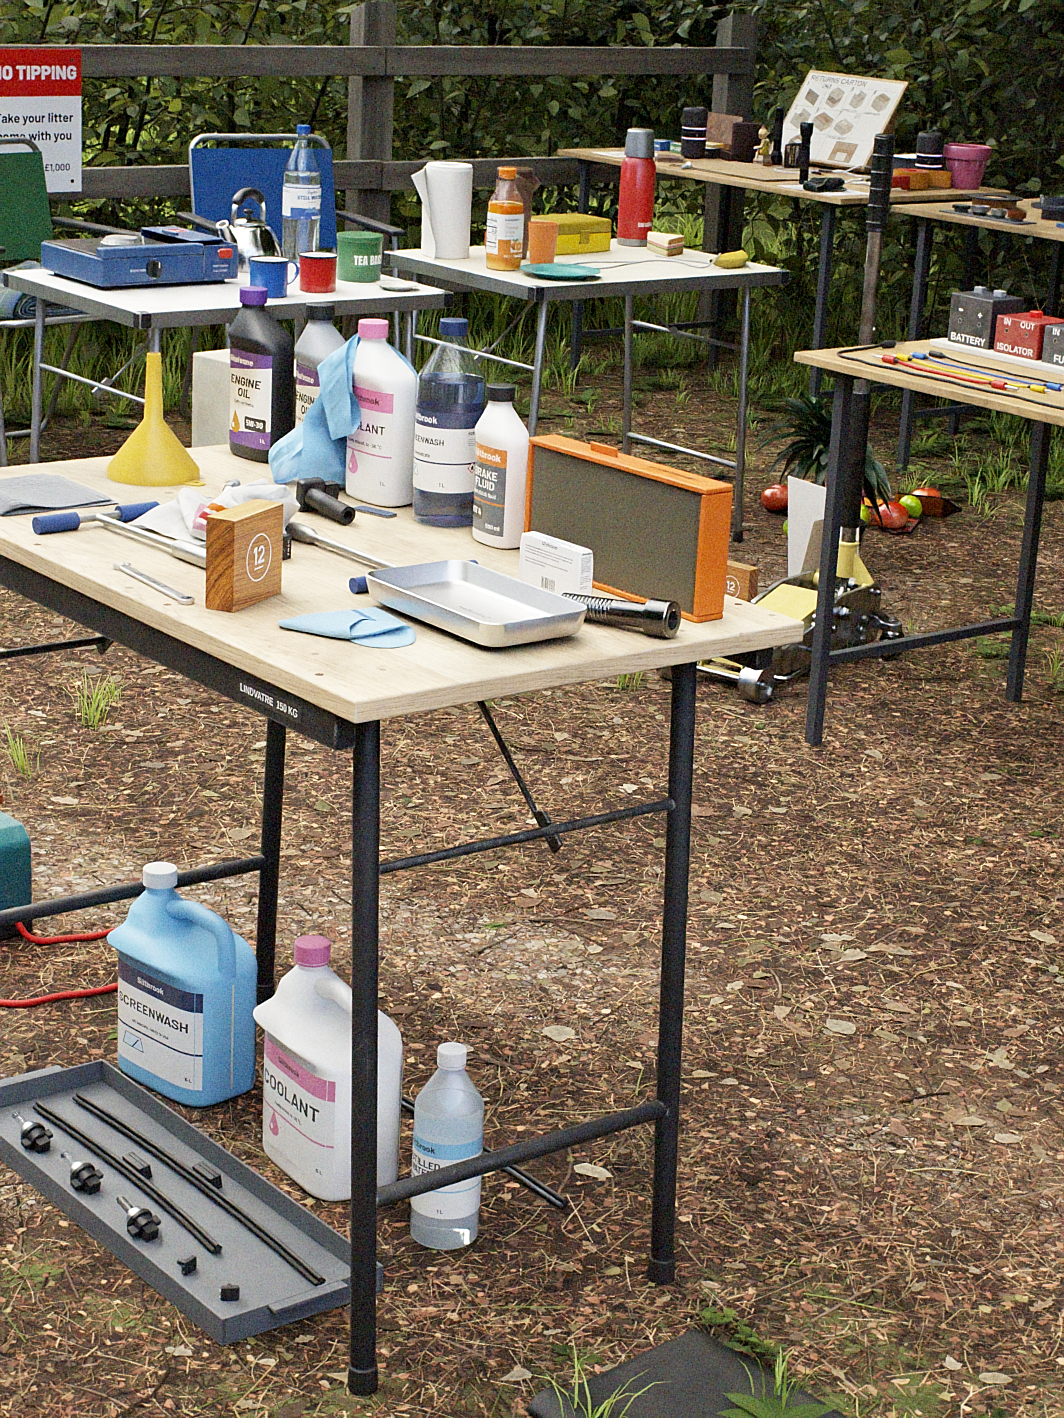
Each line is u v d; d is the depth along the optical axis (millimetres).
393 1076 3253
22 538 3065
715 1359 2955
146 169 7716
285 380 3487
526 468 3111
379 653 2688
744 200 9260
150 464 3356
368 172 8202
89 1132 3408
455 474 3197
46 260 5767
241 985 3481
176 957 3470
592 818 2892
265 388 3480
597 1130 2996
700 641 2797
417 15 9360
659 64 8808
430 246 6339
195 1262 3084
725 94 9082
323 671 2617
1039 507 5355
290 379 3493
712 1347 2979
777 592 5663
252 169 7624
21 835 3991
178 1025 3467
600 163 8456
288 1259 3107
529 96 9323
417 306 5790
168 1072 3500
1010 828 4718
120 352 8729
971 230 8003
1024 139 8559
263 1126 3373
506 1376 2908
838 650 5123
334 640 2725
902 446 7566
